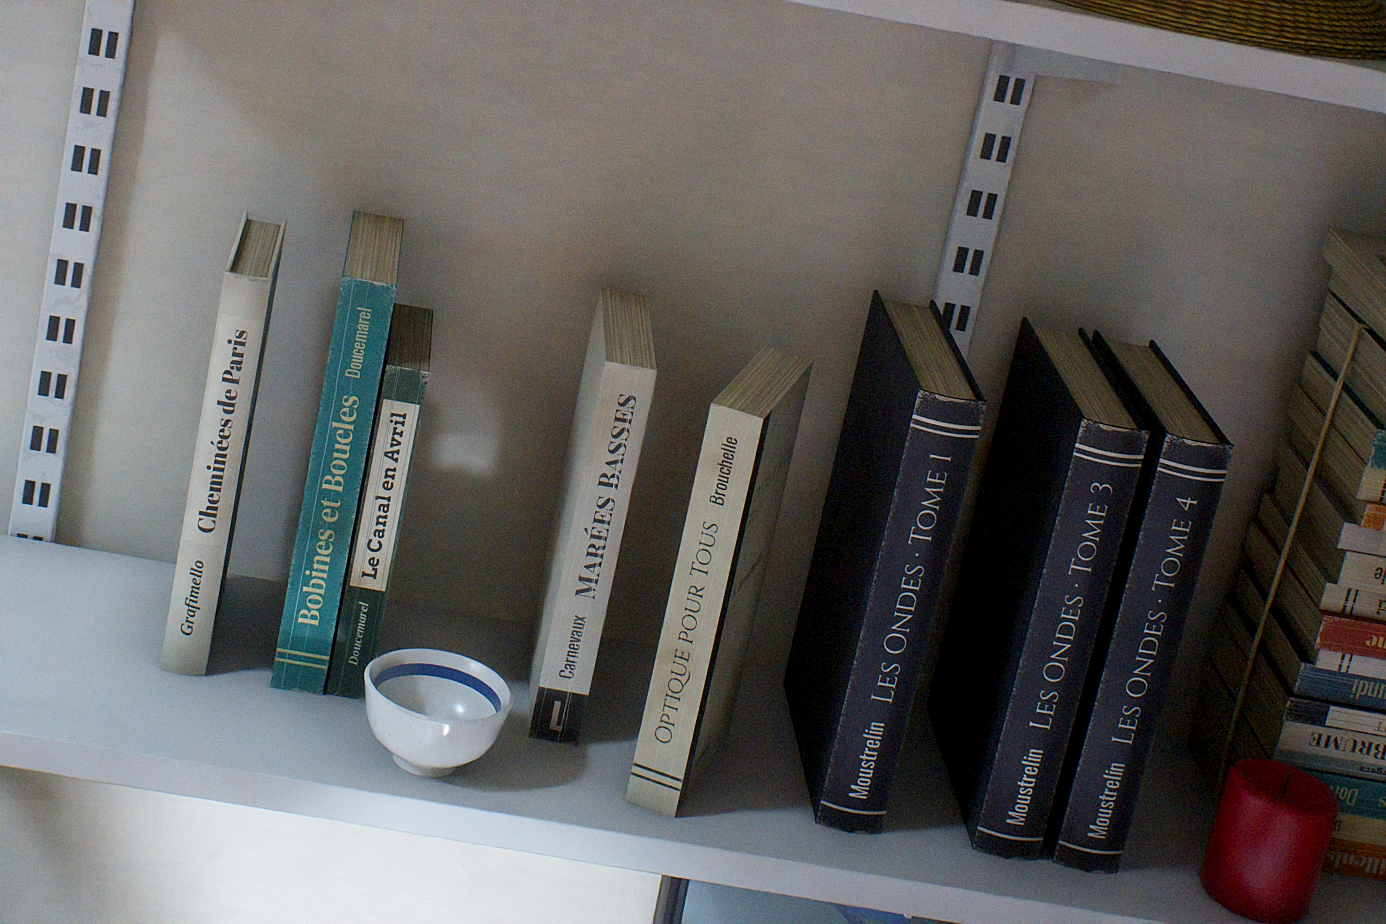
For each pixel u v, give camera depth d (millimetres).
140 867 1502
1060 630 1268
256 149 1393
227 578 1434
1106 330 1429
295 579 1308
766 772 1339
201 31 1376
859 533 1314
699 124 1394
